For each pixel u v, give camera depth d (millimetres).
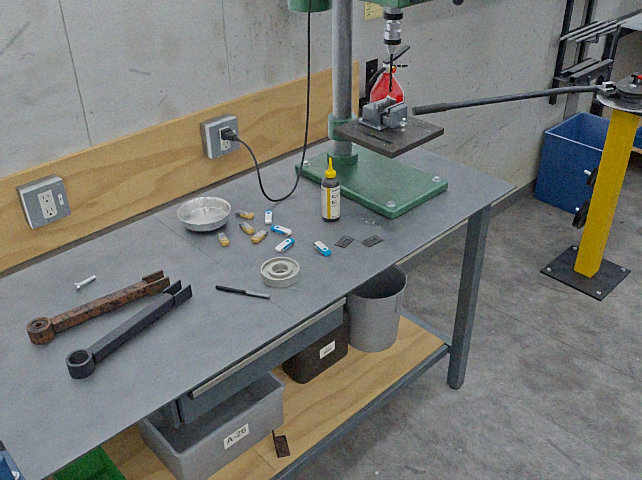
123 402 1225
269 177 2002
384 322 2223
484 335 2684
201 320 1429
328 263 1607
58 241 1679
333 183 1708
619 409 2325
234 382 1480
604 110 4030
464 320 2228
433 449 2197
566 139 3342
